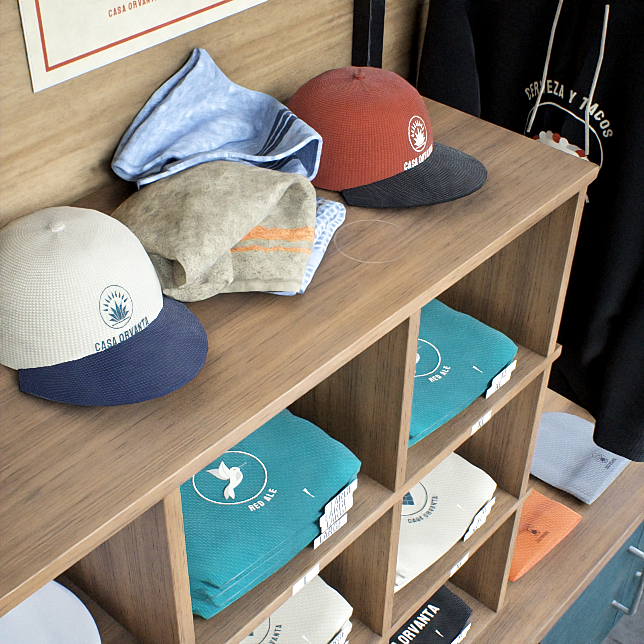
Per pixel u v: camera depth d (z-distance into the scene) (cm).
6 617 100.4
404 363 103.3
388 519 118.0
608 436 147.5
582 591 176.3
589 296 144.8
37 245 87.0
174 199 100.4
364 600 130.0
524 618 167.8
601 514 185.2
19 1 95.3
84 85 105.4
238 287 97.0
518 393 139.7
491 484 145.1
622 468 192.9
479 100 141.2
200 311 96.5
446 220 109.2
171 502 82.1
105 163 112.1
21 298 85.7
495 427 146.0
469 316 133.9
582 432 199.8
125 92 110.0
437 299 141.8
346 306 97.4
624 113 125.1
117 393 84.4
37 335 86.2
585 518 184.4
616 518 184.5
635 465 194.7
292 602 125.6
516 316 133.4
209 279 95.5
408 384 105.6
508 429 144.3
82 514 77.2
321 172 111.8
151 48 110.1
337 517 109.4
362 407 111.4
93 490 79.1
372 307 97.4
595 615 192.6
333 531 110.0
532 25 128.9
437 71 139.4
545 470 190.9
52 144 105.6
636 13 116.3
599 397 150.8
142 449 82.6
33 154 104.3
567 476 189.7
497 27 132.5
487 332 130.9
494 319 136.3
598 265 137.3
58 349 86.7
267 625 123.6
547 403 207.6
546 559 177.2
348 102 109.6
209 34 115.6
